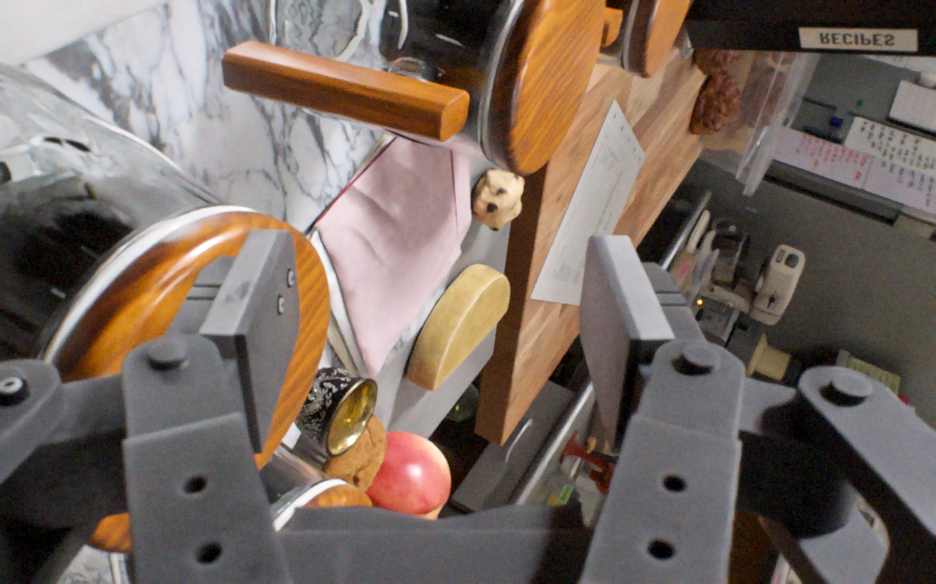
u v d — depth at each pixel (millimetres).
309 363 215
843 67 3633
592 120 782
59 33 242
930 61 3836
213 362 99
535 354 981
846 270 3032
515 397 978
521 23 267
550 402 2247
